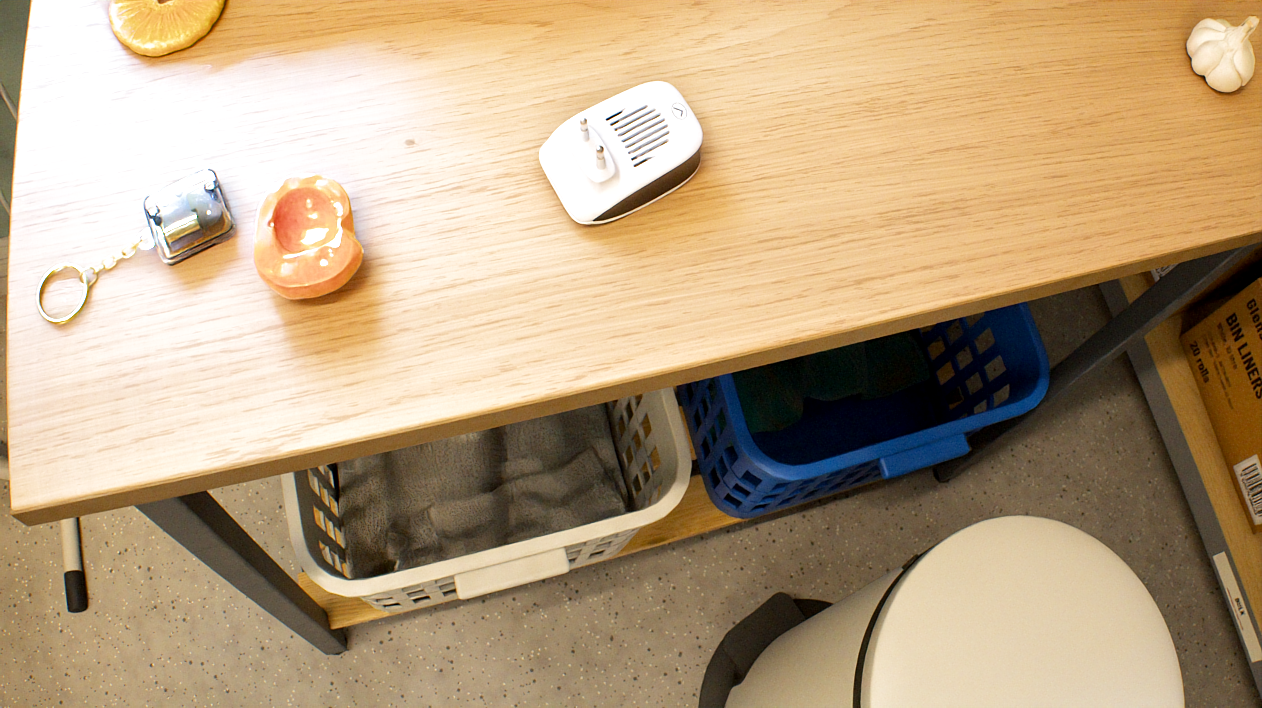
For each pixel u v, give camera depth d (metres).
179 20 0.497
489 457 1.095
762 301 0.548
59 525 1.056
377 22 0.548
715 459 1.142
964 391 1.290
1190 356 1.527
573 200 0.525
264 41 0.520
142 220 0.454
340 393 0.455
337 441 0.445
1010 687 0.749
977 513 1.478
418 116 0.531
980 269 0.603
